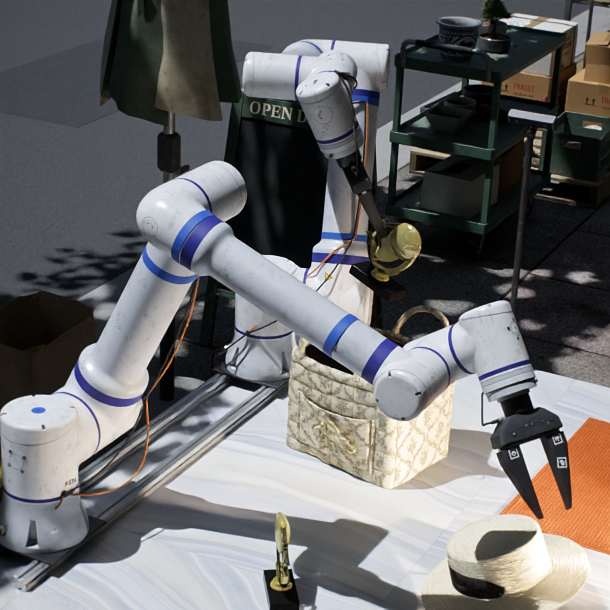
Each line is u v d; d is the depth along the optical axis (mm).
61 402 3269
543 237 7310
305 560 3340
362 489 3630
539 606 3083
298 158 5761
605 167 7837
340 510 3538
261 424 3908
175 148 5024
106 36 4926
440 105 7055
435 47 6591
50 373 4569
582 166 7717
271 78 3449
